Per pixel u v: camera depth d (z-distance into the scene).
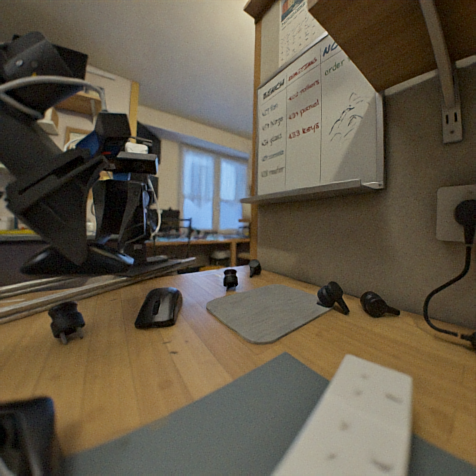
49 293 0.373
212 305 0.355
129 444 0.116
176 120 2.393
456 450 0.107
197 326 0.287
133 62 1.517
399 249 0.360
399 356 0.218
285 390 0.172
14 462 0.063
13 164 0.168
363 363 0.164
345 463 0.087
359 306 0.369
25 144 0.169
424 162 0.326
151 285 0.468
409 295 0.345
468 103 0.272
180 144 2.758
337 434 0.103
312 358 0.220
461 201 0.263
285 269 0.600
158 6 1.078
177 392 0.167
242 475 0.103
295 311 0.337
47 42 0.158
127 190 0.335
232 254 2.692
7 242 0.877
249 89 1.928
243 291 0.448
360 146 0.405
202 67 1.629
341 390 0.135
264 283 0.514
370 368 0.157
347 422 0.111
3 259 1.224
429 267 0.322
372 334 0.269
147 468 0.102
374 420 0.111
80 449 0.107
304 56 0.517
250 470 0.106
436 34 0.197
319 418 0.114
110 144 0.225
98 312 0.311
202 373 0.193
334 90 0.449
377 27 0.234
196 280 0.525
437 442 0.116
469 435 0.115
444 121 0.290
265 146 0.655
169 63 1.566
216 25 1.237
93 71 1.507
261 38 0.689
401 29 0.231
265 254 0.676
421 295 0.330
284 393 0.168
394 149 0.364
